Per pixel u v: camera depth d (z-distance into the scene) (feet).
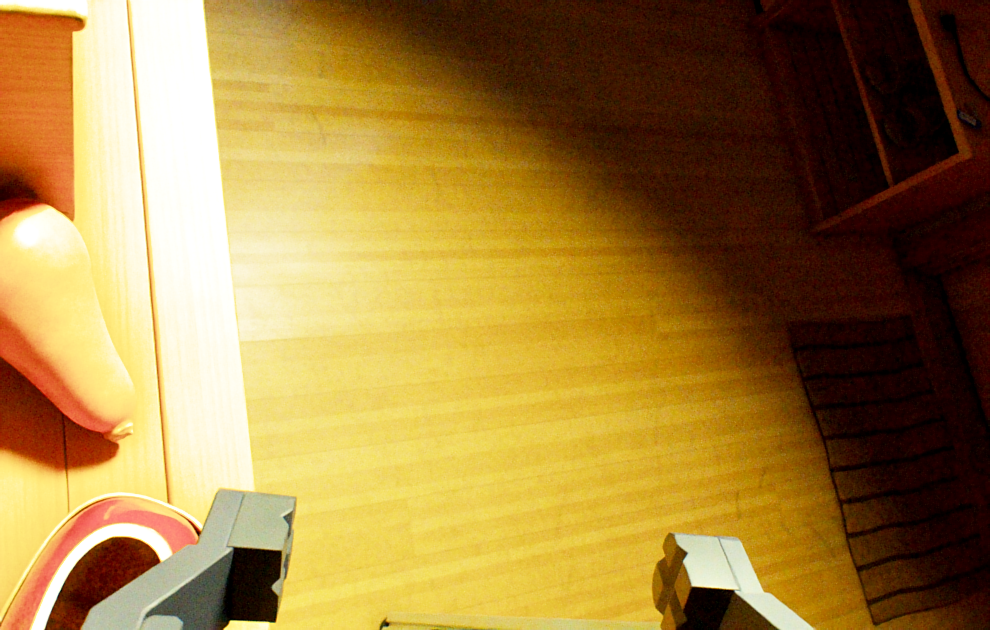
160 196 1.515
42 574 1.047
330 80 5.156
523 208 5.524
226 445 1.439
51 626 1.220
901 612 5.915
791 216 6.687
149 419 1.396
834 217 6.495
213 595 0.469
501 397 5.033
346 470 4.483
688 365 5.756
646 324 5.698
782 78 6.931
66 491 1.312
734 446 5.726
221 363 1.476
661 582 0.567
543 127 5.808
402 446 4.664
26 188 1.282
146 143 1.533
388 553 4.452
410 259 5.035
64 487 1.312
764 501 5.700
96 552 1.267
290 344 4.551
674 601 0.546
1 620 1.089
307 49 5.148
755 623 0.505
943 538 6.343
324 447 4.467
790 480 5.860
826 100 7.103
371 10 5.450
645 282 5.805
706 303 6.001
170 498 1.377
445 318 5.023
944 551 6.305
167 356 1.439
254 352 4.451
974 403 6.993
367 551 4.406
